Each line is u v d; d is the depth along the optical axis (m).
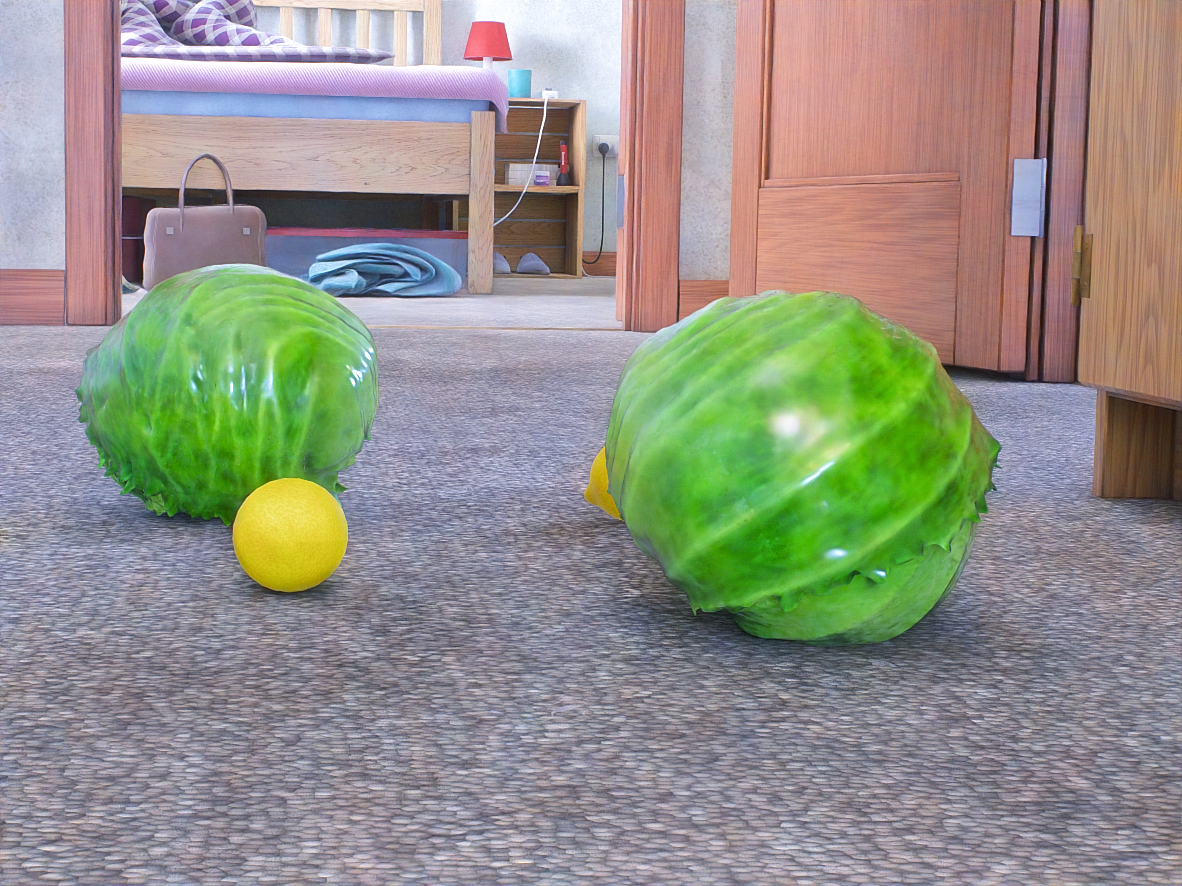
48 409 1.835
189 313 1.118
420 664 0.804
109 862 0.549
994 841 0.584
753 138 3.091
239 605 0.920
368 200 6.958
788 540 0.807
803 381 0.820
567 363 2.590
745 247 3.127
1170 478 1.357
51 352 2.605
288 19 6.860
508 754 0.670
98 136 3.228
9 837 0.570
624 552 1.091
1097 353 1.310
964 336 2.474
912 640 0.871
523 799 0.618
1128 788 0.643
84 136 3.225
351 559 1.051
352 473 1.411
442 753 0.669
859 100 2.768
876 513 0.810
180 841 0.569
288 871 0.545
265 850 0.563
